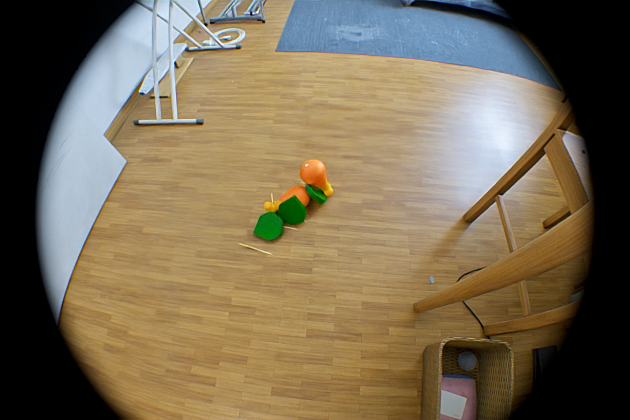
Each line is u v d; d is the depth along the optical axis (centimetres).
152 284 75.7
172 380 62.7
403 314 71.2
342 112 112.1
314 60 133.5
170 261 79.4
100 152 85.0
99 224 86.1
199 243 82.4
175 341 67.8
